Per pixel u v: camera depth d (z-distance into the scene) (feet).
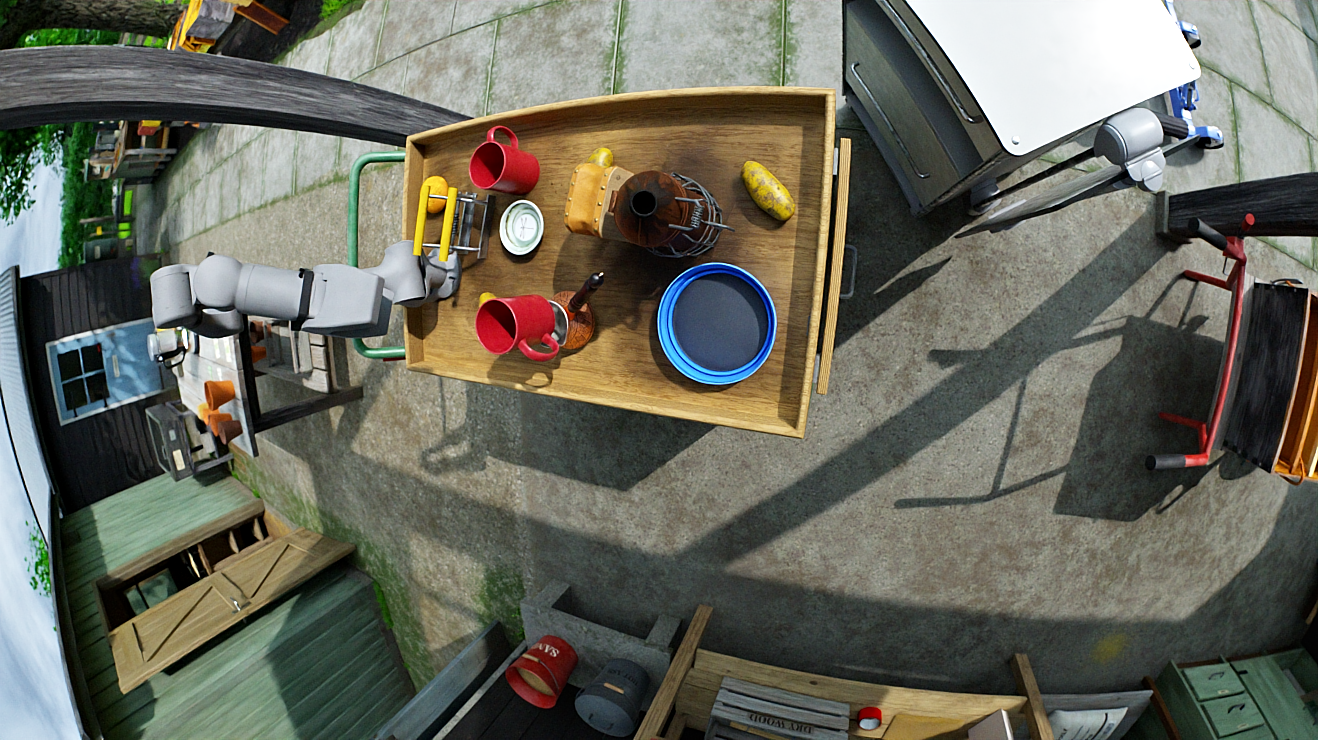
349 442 7.929
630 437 5.638
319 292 1.491
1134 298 3.307
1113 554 3.906
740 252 2.154
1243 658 2.943
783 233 2.066
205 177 8.901
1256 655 2.807
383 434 7.401
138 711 3.137
